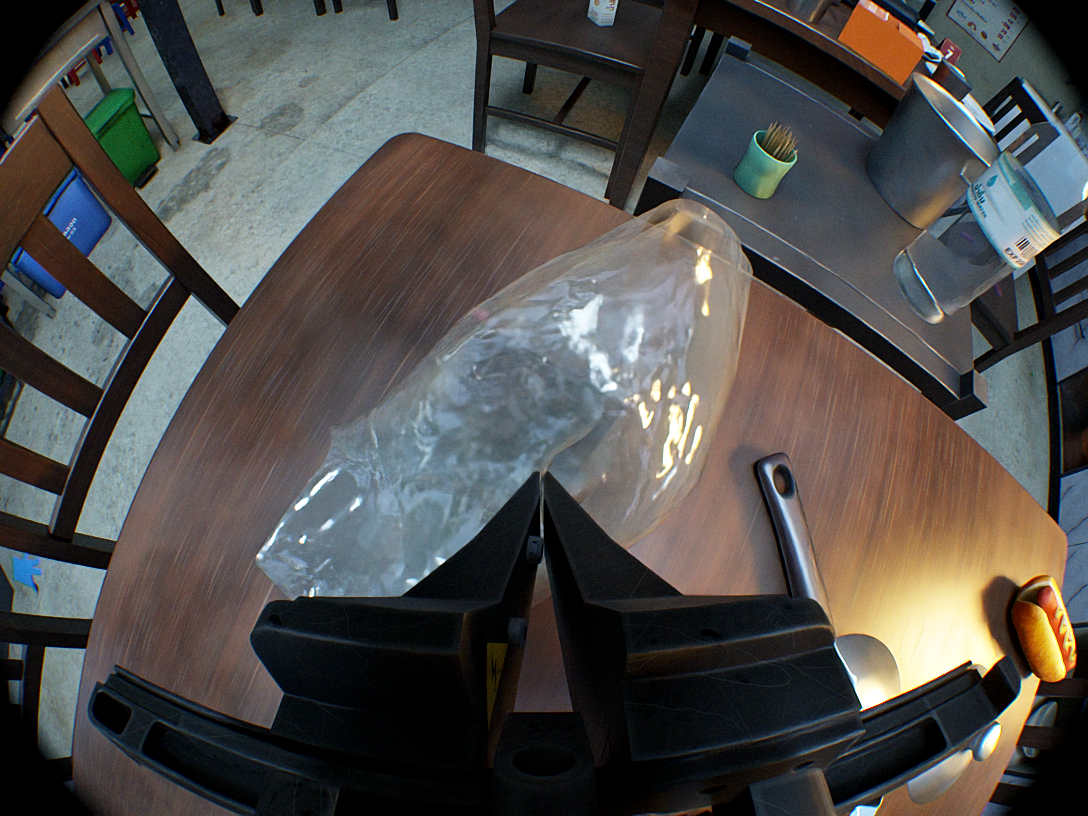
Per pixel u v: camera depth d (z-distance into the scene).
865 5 0.375
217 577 0.178
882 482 0.227
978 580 0.212
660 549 0.206
